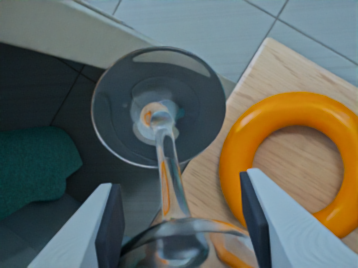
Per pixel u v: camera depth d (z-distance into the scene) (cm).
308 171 38.0
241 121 37.1
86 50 41.0
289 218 10.4
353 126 35.3
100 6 122.6
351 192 35.3
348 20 110.5
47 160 105.6
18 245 91.3
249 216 12.3
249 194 12.3
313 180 37.9
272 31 114.0
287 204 11.1
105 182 122.6
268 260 10.9
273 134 38.5
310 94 36.2
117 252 12.2
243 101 39.0
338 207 35.6
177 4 118.6
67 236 10.6
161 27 119.4
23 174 99.0
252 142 36.9
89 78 123.5
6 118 128.1
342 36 110.7
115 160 122.0
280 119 36.4
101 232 11.1
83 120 123.7
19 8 31.2
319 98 36.0
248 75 38.9
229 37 116.0
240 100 39.0
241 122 37.0
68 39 37.9
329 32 111.3
